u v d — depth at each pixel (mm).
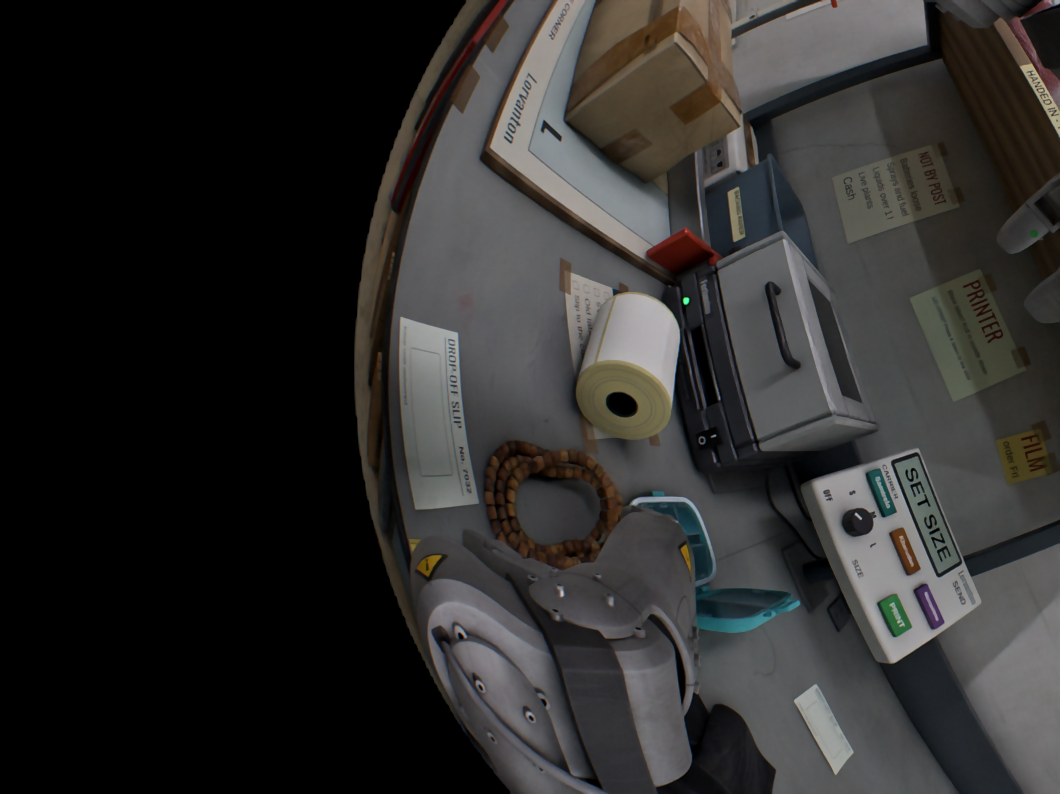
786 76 907
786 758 322
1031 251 818
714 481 471
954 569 614
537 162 223
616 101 289
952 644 761
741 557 466
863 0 955
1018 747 731
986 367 834
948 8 103
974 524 796
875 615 498
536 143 216
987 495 804
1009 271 862
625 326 286
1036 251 787
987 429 820
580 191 301
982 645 763
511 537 144
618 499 259
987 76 648
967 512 798
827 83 830
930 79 919
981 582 781
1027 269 865
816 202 863
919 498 618
